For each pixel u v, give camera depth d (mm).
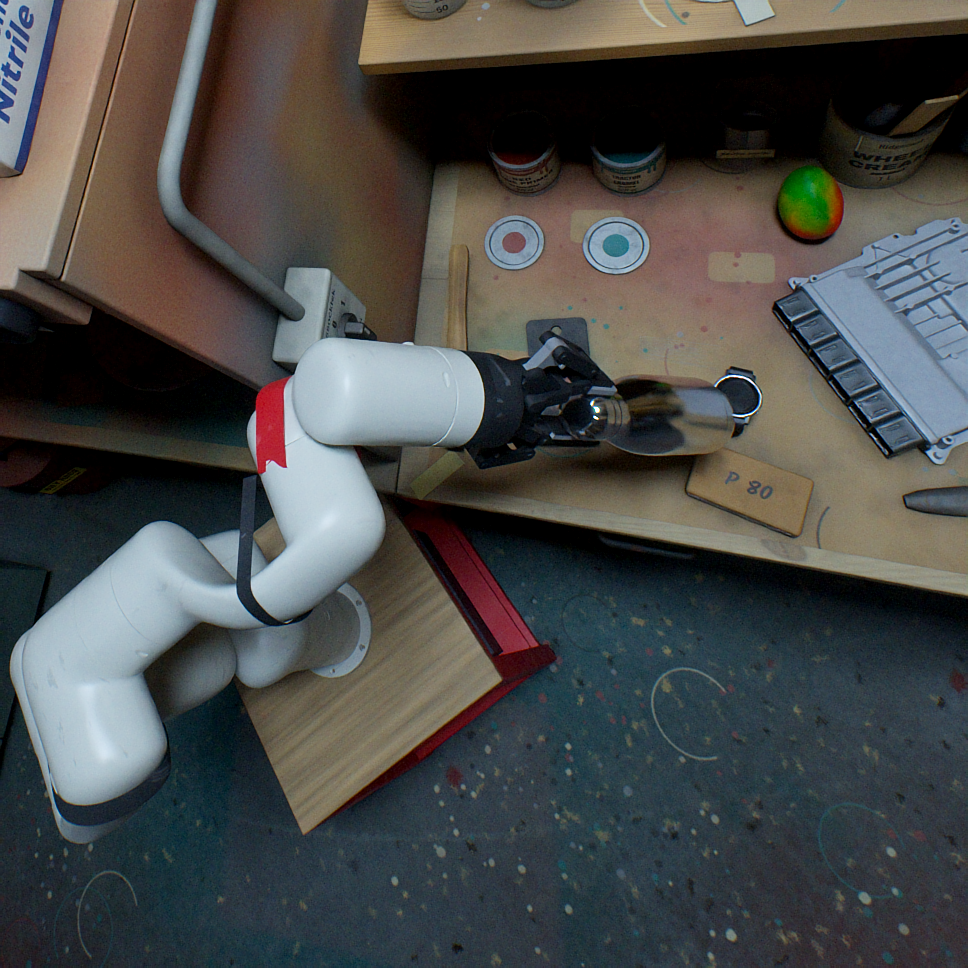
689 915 1558
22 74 521
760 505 963
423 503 1714
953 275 979
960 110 1051
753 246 1088
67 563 2235
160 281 598
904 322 974
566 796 1676
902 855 1492
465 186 1261
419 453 1144
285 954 1757
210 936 1816
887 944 1463
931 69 974
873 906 1483
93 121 526
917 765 1522
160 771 674
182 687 897
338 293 797
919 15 692
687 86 1195
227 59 682
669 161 1165
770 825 1561
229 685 1974
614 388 749
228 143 687
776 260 1073
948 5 687
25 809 2049
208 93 655
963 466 939
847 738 1564
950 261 985
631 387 781
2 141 502
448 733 1662
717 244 1104
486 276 1199
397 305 1133
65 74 538
